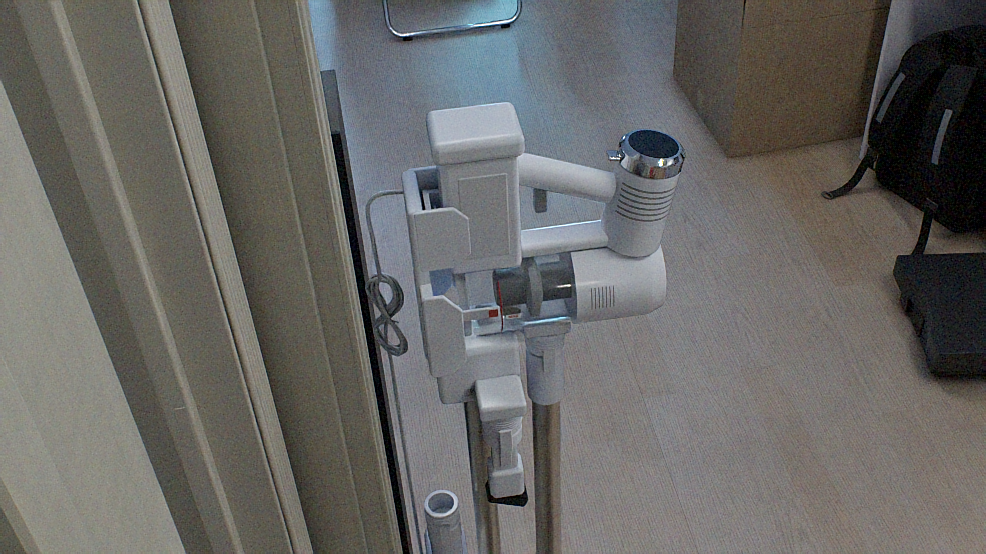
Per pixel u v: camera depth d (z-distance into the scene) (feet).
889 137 8.751
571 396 7.620
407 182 3.605
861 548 6.558
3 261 0.439
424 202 3.620
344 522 4.021
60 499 0.445
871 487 6.900
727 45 9.325
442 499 4.696
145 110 2.450
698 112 10.344
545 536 4.800
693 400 7.538
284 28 2.757
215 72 2.787
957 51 8.142
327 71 4.166
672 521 6.770
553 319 3.964
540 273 3.852
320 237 3.192
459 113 3.482
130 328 2.844
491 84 10.957
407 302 8.467
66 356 0.502
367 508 4.016
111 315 2.807
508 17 12.052
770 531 6.680
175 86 2.521
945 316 7.527
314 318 3.366
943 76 8.138
